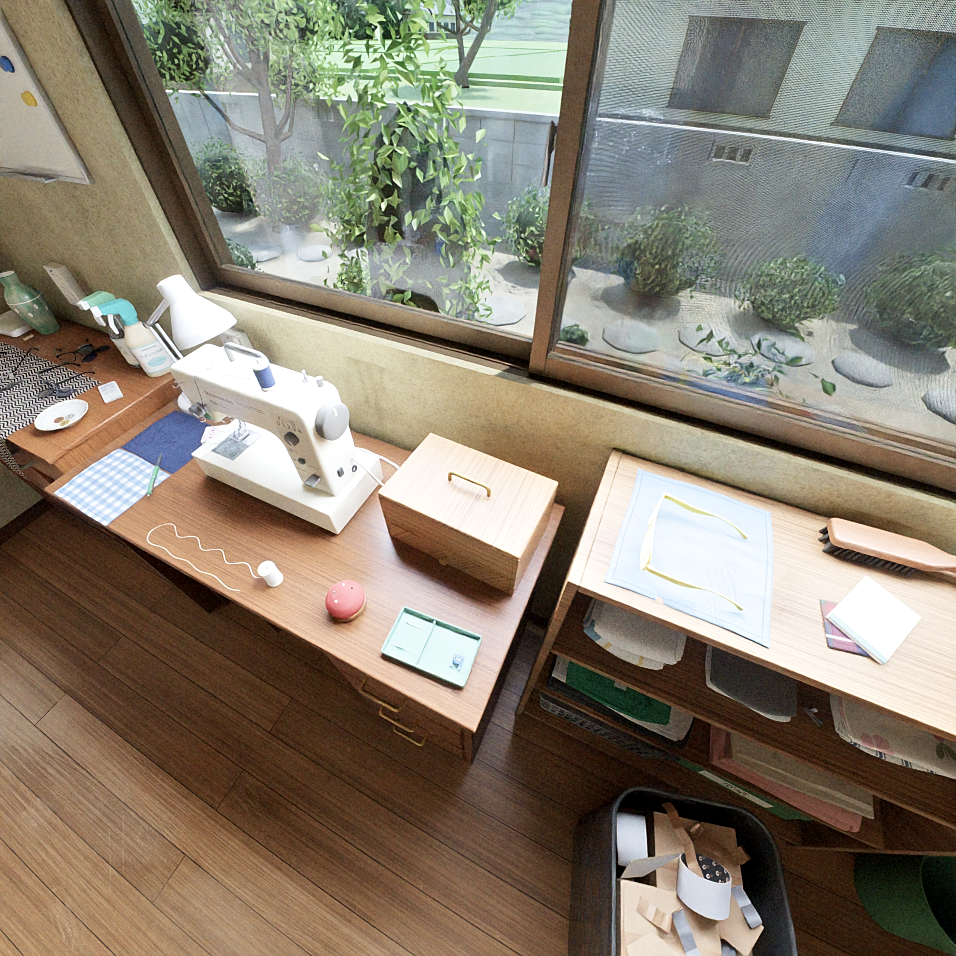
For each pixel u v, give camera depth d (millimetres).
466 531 677
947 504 572
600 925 691
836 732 682
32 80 718
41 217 1033
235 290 988
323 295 893
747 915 636
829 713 702
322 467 739
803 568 592
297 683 1301
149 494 887
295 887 986
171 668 1322
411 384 875
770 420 628
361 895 979
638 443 729
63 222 1007
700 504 666
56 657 1334
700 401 657
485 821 1079
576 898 902
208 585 757
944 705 470
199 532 832
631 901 652
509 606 737
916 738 652
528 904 972
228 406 729
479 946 924
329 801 1102
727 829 730
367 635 700
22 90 749
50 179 873
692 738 914
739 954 670
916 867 849
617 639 718
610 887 657
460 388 822
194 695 1270
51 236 1075
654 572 554
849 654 510
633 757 1120
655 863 680
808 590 569
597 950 685
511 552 652
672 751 898
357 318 899
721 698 719
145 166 795
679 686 732
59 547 1615
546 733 1218
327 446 726
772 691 702
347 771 1149
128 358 1151
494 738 1208
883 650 505
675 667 754
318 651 1368
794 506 668
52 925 921
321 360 948
